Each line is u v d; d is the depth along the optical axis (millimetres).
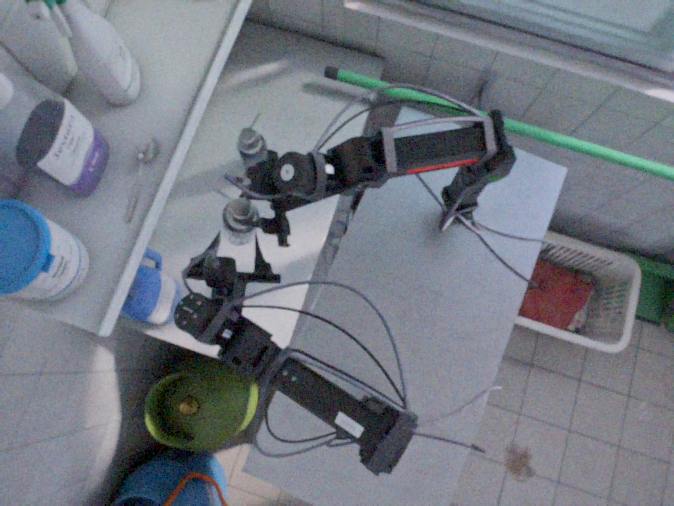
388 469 730
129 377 1423
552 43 1178
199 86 793
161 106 785
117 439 1479
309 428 1117
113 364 1291
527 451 1928
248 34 1368
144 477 1502
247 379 1743
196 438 1506
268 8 1331
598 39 1134
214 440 1542
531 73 1240
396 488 1089
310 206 1255
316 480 1093
